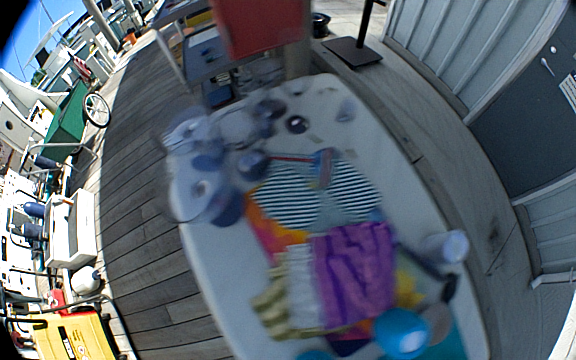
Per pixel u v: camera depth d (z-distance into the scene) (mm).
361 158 433
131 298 787
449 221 836
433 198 899
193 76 742
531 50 350
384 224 337
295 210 377
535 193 721
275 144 443
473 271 724
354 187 389
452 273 318
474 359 224
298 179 387
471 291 311
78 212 789
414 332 207
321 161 424
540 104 482
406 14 1180
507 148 922
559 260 439
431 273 324
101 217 976
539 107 500
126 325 701
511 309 673
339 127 464
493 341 513
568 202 389
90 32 1013
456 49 968
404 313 249
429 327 277
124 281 824
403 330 209
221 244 359
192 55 827
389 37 1549
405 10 1154
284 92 509
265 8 325
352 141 450
